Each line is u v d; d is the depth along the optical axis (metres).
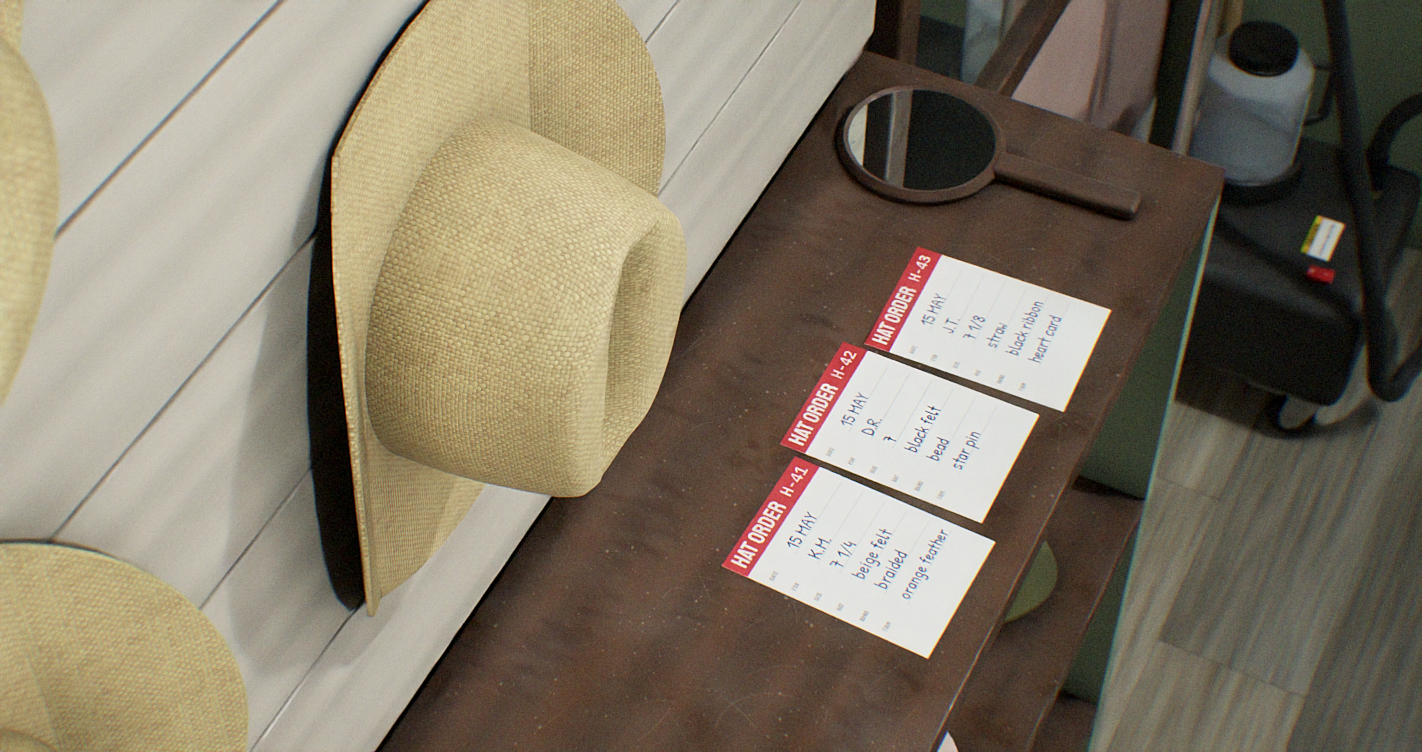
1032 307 1.733
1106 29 2.889
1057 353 1.702
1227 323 2.957
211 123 1.038
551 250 1.204
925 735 1.487
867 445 1.646
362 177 1.166
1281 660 2.842
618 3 1.410
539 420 1.228
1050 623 1.994
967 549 1.584
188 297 1.070
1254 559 2.944
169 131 1.009
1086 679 2.289
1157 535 2.971
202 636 1.087
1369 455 3.054
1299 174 3.019
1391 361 3.163
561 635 1.542
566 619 1.550
